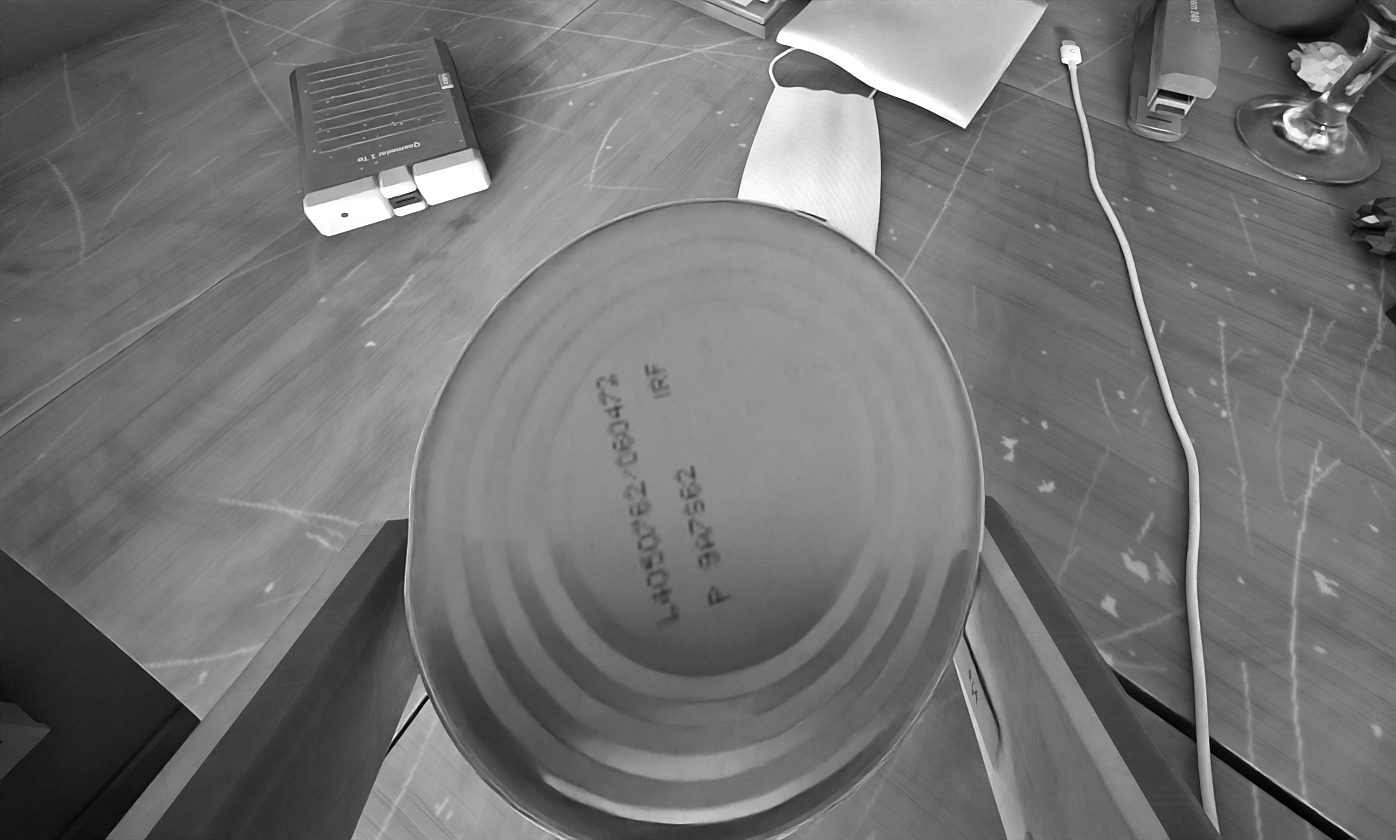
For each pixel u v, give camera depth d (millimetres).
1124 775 77
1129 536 322
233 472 329
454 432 99
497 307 104
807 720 98
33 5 484
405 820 265
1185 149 462
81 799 783
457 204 417
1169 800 75
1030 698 91
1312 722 290
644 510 101
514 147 444
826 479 106
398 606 102
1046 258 407
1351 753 285
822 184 420
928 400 113
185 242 398
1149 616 305
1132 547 320
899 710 101
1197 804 76
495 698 93
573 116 462
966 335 376
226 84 468
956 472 110
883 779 272
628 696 95
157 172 425
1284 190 443
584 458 101
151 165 428
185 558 310
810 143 442
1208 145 464
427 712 281
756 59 502
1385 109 488
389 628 100
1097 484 334
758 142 450
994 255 407
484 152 441
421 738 277
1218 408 359
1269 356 377
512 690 93
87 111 451
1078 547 318
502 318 105
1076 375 365
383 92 436
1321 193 443
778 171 427
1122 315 387
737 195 427
